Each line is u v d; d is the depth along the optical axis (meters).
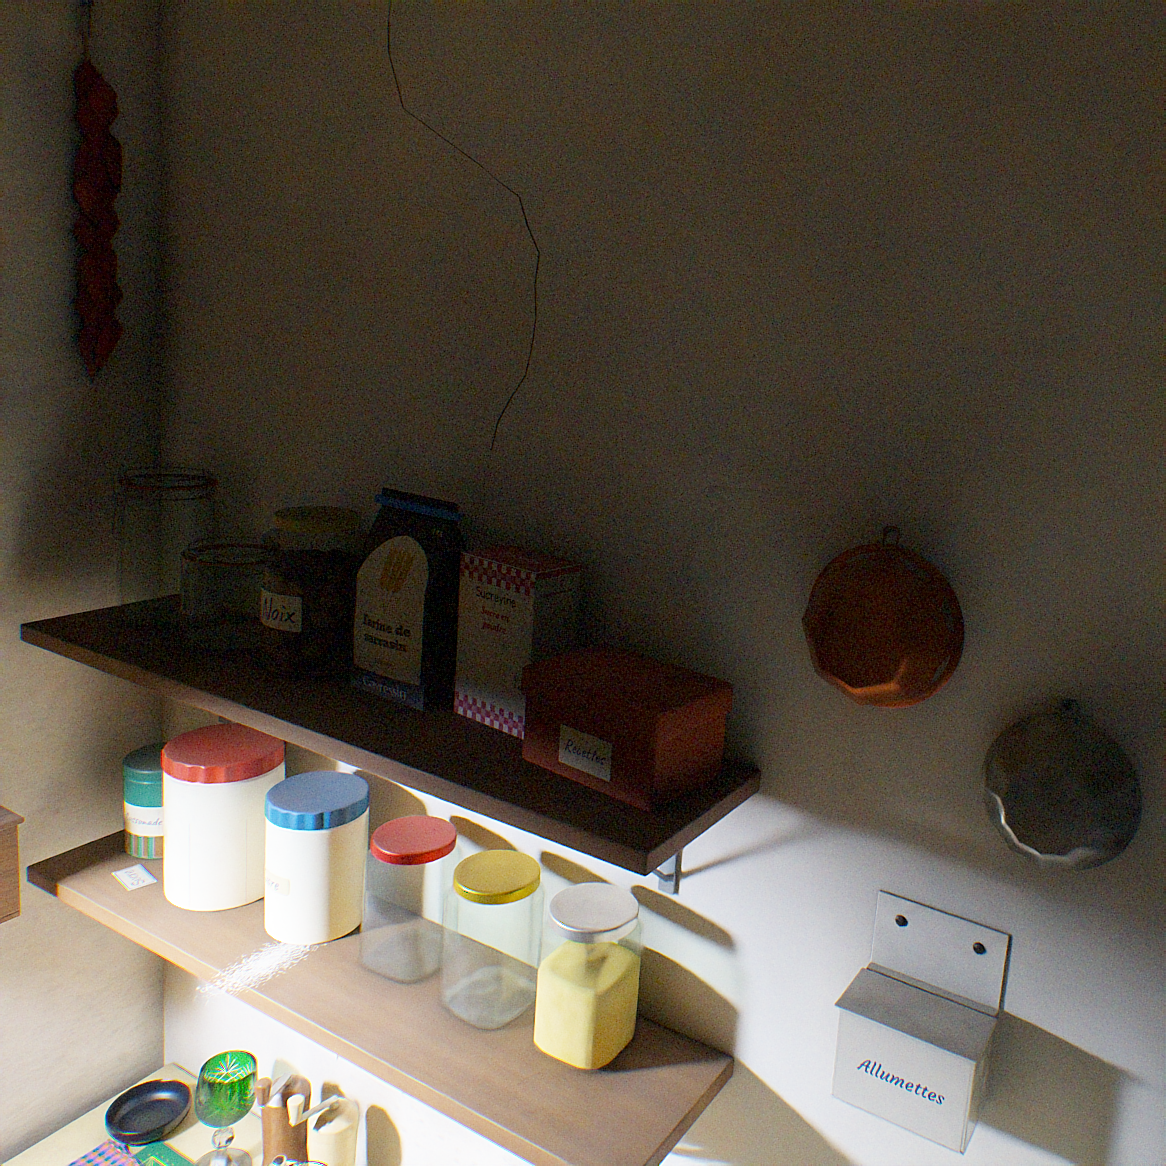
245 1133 1.327
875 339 0.856
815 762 0.922
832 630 0.835
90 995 1.341
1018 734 0.824
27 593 1.199
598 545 1.010
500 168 1.019
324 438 1.174
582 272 0.986
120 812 1.340
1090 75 0.759
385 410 1.125
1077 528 0.796
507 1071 0.948
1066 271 0.780
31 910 1.258
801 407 0.894
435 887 1.164
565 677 0.892
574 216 0.984
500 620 0.971
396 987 1.050
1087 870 0.819
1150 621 0.778
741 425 0.923
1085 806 0.770
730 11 0.887
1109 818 0.772
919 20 0.813
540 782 0.883
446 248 1.062
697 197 0.920
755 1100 0.990
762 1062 0.981
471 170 1.036
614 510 0.997
